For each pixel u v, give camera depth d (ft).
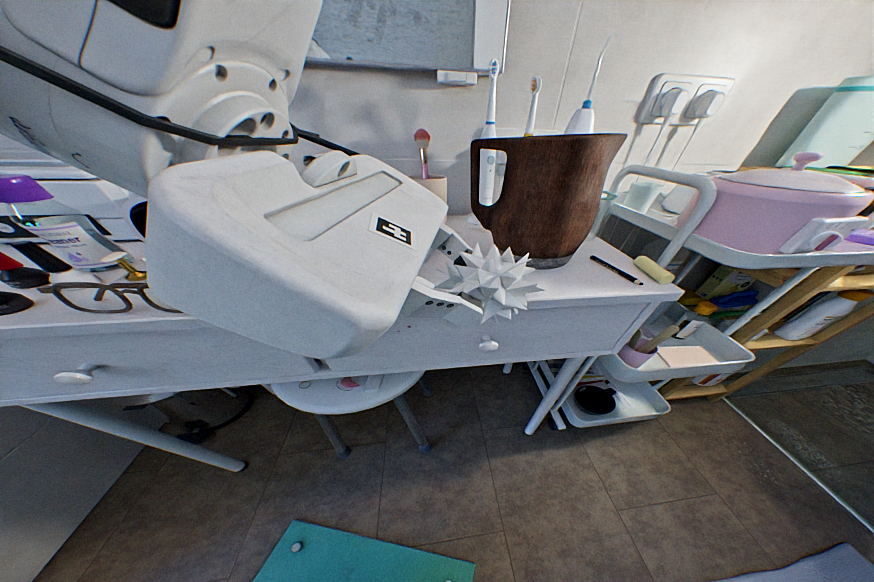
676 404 3.233
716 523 2.254
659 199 2.002
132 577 1.879
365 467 2.527
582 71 1.463
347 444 2.701
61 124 0.280
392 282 0.331
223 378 1.163
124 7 0.234
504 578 1.936
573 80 1.487
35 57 0.248
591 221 1.043
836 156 1.747
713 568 2.019
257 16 0.292
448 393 3.256
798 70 1.594
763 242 1.056
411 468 2.533
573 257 1.323
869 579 1.975
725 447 2.807
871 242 1.148
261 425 2.838
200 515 2.182
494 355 1.322
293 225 0.307
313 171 0.372
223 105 0.328
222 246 0.213
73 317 0.812
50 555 1.934
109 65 0.254
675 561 2.045
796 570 2.003
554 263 1.164
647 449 2.761
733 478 2.555
